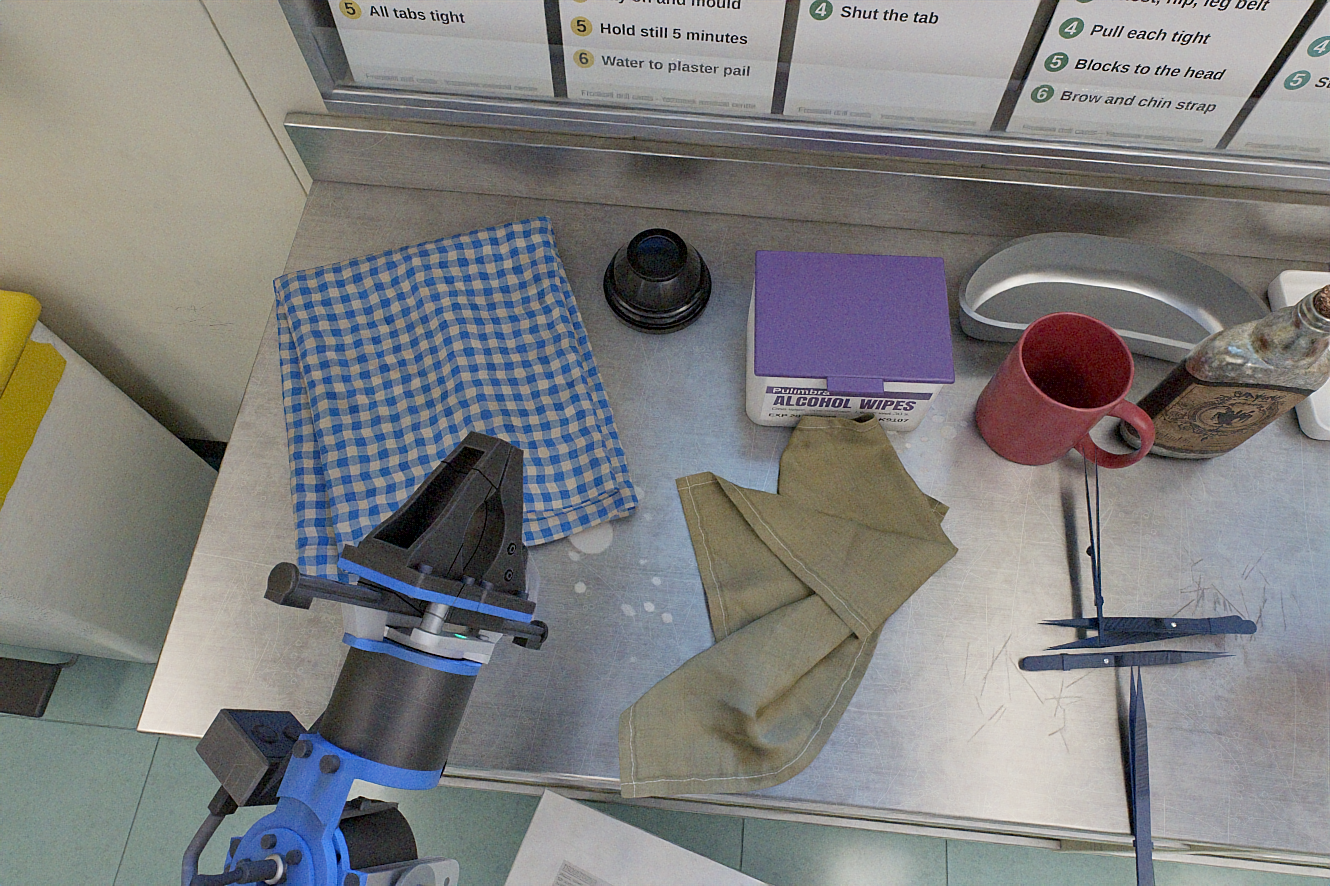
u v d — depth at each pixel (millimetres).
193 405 1362
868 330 654
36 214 944
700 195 788
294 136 770
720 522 689
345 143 772
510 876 868
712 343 755
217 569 673
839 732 628
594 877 868
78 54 732
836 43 603
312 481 691
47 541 1091
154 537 1303
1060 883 1295
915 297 665
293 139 774
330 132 761
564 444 706
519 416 709
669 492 700
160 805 1331
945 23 583
